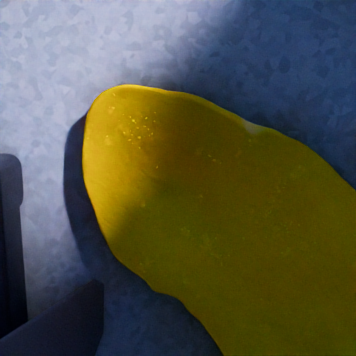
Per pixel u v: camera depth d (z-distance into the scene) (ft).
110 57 0.463
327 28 0.453
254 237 0.464
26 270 0.490
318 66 0.457
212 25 0.456
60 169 0.477
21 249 0.471
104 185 0.460
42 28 0.462
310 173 0.446
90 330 0.255
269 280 0.467
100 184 0.460
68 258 0.487
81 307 0.270
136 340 0.494
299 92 0.460
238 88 0.462
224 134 0.446
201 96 0.464
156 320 0.491
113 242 0.462
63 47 0.463
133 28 0.459
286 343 0.468
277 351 0.469
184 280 0.464
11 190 0.454
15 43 0.464
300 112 0.462
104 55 0.463
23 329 0.222
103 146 0.457
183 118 0.447
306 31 0.454
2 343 0.205
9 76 0.468
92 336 0.251
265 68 0.459
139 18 0.458
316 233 0.458
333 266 0.458
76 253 0.486
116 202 0.460
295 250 0.462
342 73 0.457
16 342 0.211
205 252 0.464
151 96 0.444
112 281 0.488
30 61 0.466
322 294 0.465
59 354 0.222
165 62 0.461
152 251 0.462
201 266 0.464
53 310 0.251
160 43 0.460
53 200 0.480
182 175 0.462
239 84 0.461
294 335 0.468
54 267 0.488
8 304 0.445
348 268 0.457
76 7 0.458
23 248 0.487
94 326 0.261
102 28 0.460
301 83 0.459
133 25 0.459
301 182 0.449
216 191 0.461
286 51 0.456
